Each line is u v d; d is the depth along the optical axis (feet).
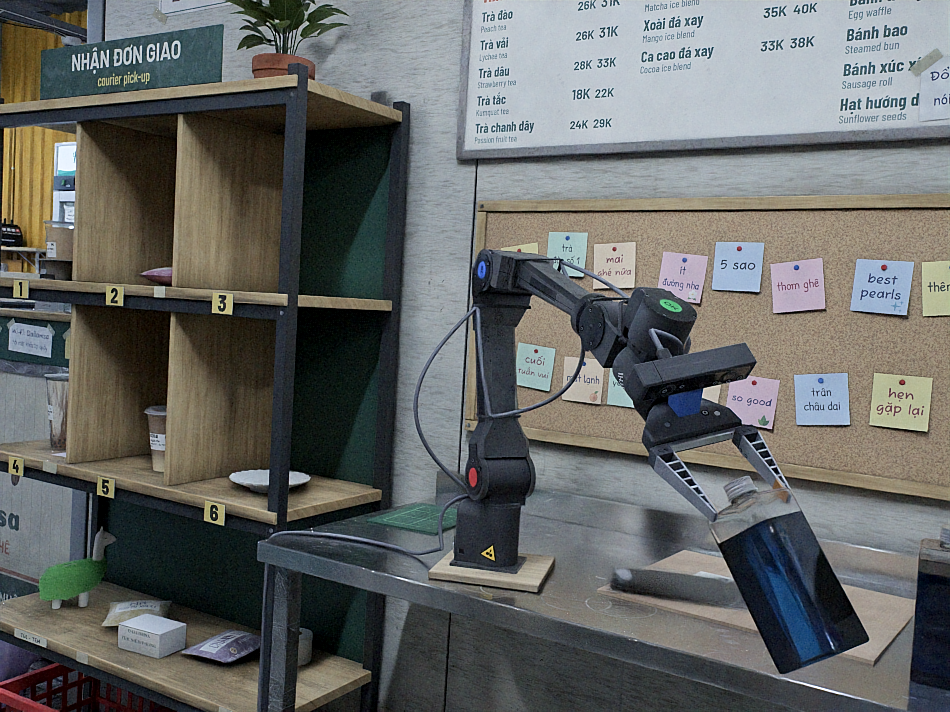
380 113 5.632
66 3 20.804
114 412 6.467
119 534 7.435
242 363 6.123
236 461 6.149
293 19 5.791
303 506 5.353
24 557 9.296
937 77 4.311
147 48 5.666
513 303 4.262
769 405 4.732
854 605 4.055
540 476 5.493
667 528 5.026
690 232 4.941
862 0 4.481
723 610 3.862
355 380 6.119
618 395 5.170
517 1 5.484
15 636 6.460
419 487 5.967
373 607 5.996
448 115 5.801
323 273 6.252
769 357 4.731
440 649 5.899
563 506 5.360
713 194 4.912
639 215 5.093
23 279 6.358
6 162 22.091
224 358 5.988
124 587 7.409
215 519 5.387
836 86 4.546
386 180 5.954
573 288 3.701
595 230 5.235
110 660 5.967
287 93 5.061
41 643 6.302
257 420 6.279
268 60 5.748
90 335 6.261
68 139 20.947
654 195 5.086
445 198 5.823
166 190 6.684
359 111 5.566
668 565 4.504
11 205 22.038
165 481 5.704
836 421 4.553
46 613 6.748
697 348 4.930
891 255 4.423
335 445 6.220
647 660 3.476
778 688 3.222
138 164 6.471
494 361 4.237
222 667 5.947
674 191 5.026
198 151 5.683
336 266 6.190
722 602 3.971
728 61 4.824
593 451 5.306
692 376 2.888
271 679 4.605
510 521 4.168
